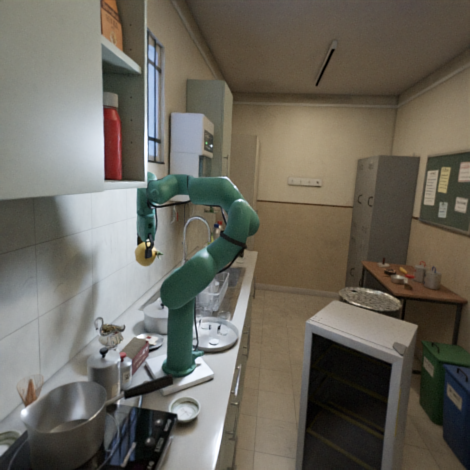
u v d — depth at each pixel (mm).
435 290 2829
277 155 4710
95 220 1287
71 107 641
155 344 1303
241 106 4687
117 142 1021
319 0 2196
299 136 4632
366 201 4010
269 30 2674
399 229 3747
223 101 2440
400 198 3700
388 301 2585
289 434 2237
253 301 4512
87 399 819
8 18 497
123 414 849
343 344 1617
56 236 1062
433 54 3017
